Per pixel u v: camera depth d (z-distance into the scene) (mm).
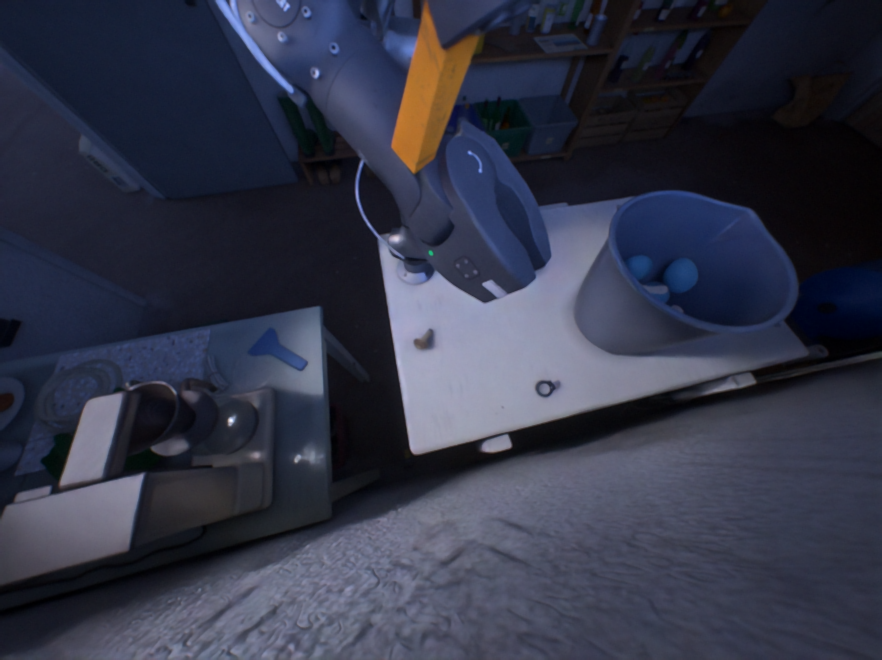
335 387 1461
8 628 436
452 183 185
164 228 1881
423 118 152
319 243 1870
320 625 204
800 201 2206
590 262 799
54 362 740
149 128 1603
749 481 267
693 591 144
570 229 852
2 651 333
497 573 213
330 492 651
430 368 649
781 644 106
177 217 1926
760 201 2191
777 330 723
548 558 216
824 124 2691
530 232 219
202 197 2015
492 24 104
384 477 1290
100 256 1766
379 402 1435
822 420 431
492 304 729
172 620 289
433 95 139
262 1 166
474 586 203
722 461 350
